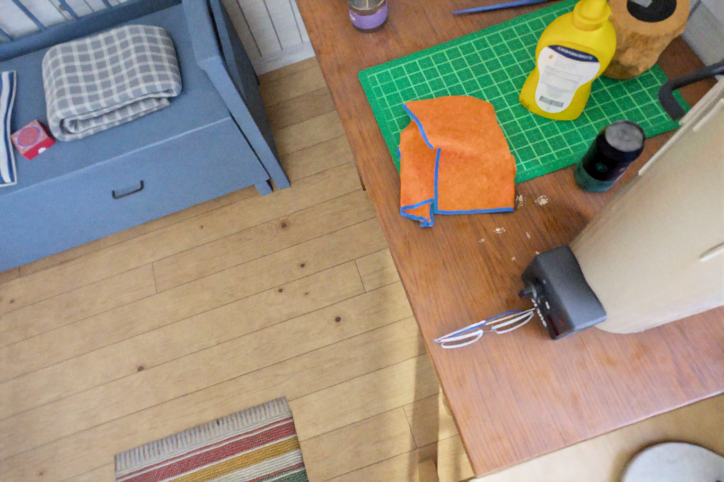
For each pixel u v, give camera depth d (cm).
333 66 74.7
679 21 58.1
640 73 62.7
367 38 76.0
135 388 148.9
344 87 72.9
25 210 133.6
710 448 59.4
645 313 44.6
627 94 65.9
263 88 188.2
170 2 145.9
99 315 159.9
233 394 144.4
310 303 152.3
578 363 53.9
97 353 154.9
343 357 144.5
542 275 50.4
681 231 32.3
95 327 158.4
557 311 49.6
